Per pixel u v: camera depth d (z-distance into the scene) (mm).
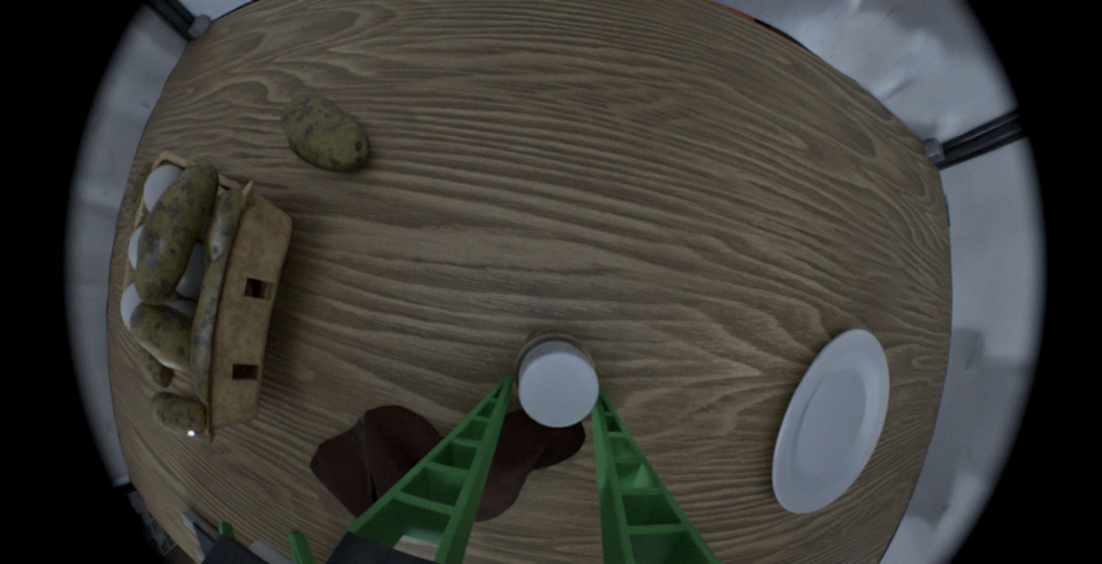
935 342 216
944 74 134
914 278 220
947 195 243
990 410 113
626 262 200
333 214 192
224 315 108
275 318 182
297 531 87
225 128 193
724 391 195
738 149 214
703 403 194
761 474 190
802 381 182
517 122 206
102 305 142
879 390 188
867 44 182
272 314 182
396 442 168
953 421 174
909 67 170
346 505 152
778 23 231
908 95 202
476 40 212
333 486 156
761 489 189
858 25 168
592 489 184
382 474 143
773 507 187
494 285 194
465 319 191
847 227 216
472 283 194
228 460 161
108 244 152
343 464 164
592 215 202
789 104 225
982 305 167
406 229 194
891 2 116
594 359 193
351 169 178
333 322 185
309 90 201
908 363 209
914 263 222
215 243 132
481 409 107
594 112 210
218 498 152
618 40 219
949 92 150
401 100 203
